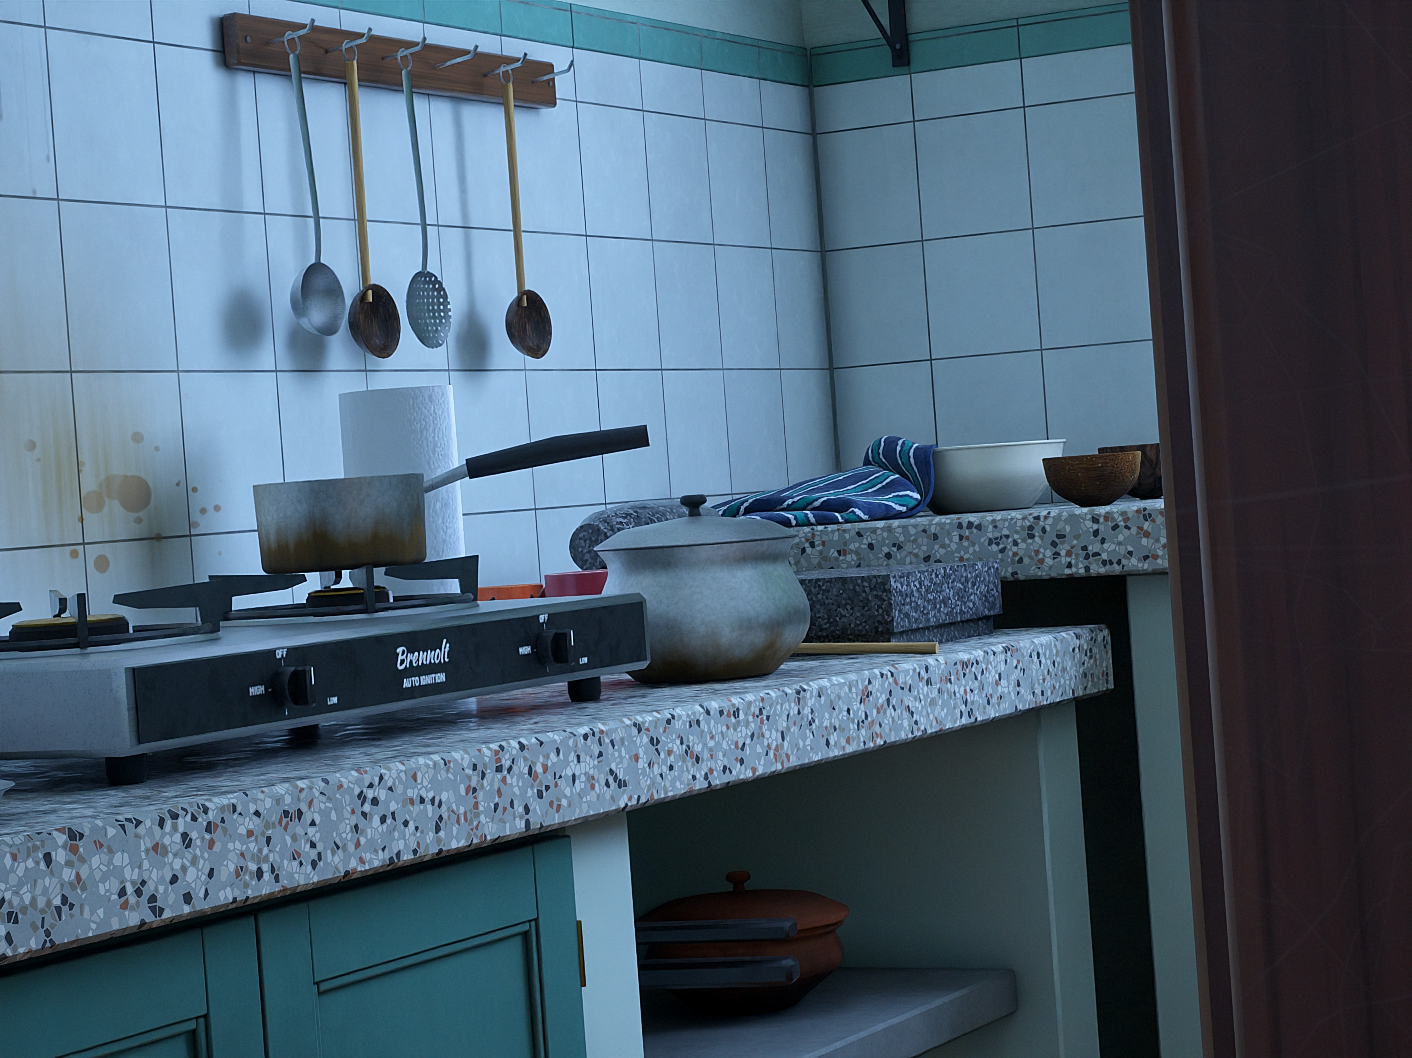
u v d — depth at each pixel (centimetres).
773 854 338.6
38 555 273.8
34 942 182.3
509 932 232.2
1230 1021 25.1
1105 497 341.1
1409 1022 23.3
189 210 294.9
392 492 257.9
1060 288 394.2
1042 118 394.2
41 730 211.4
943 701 292.6
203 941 200.7
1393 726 23.2
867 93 405.4
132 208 287.6
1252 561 23.7
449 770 220.6
